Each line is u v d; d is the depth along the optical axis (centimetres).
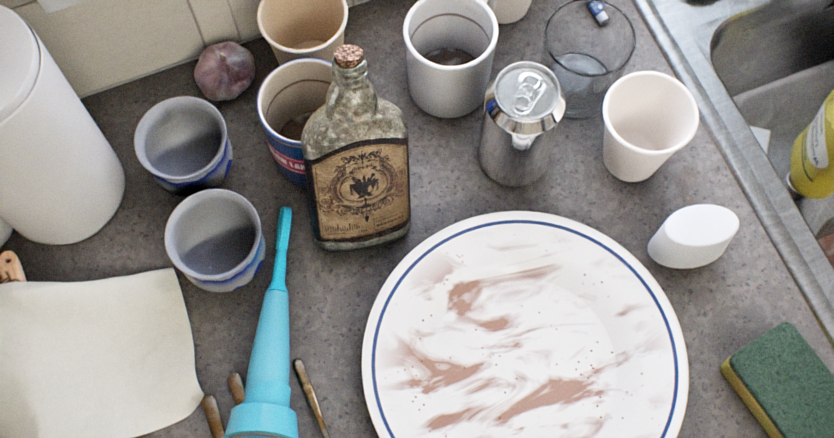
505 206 88.0
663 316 80.2
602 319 81.9
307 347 83.2
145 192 89.1
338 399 81.4
